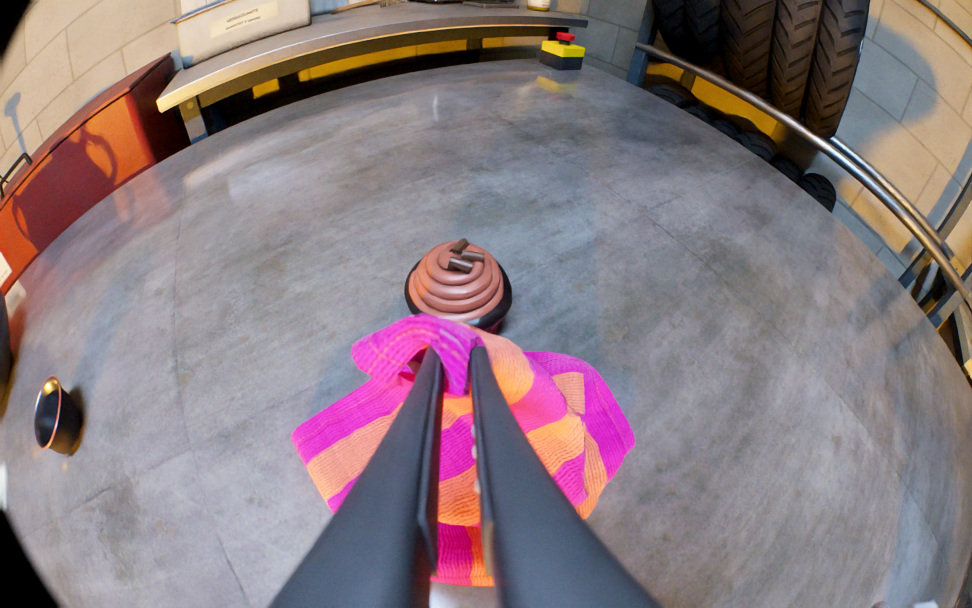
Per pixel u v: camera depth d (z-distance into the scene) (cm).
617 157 41.4
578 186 35.6
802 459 18.0
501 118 45.0
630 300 26.2
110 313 17.6
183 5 41.5
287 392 18.1
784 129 95.1
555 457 14.8
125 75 40.0
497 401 7.0
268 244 25.7
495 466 5.0
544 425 15.3
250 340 19.8
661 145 46.4
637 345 23.6
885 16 39.9
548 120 46.3
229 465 14.2
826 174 88.8
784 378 22.6
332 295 23.3
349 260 25.6
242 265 23.9
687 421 20.0
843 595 9.7
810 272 32.3
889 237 74.8
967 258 45.5
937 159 47.6
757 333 25.4
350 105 45.5
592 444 17.9
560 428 15.3
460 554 12.8
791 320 26.9
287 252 25.4
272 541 12.2
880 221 76.3
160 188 29.9
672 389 21.5
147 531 8.8
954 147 39.3
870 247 82.9
